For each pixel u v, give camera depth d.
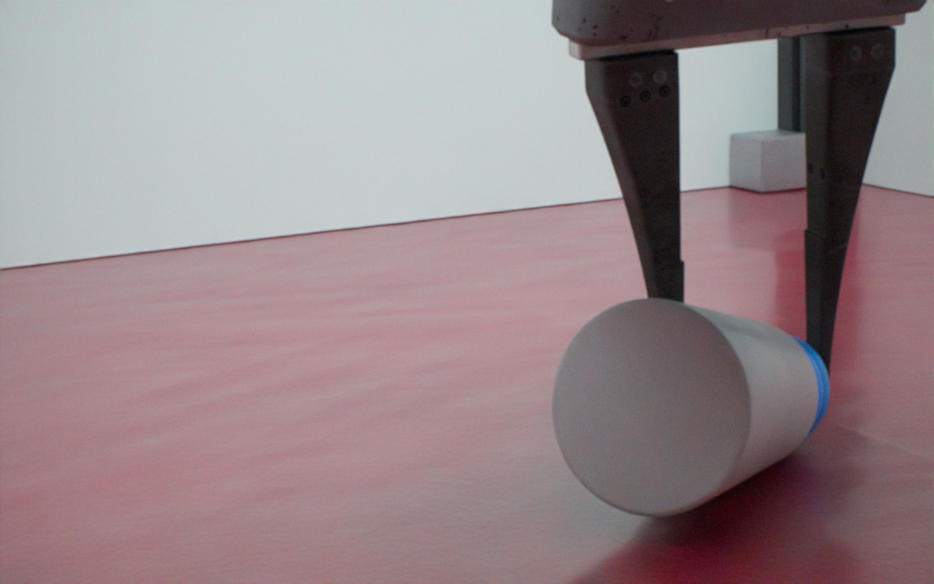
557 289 0.832
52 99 0.921
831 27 0.536
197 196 0.969
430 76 1.022
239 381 0.678
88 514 0.525
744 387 0.469
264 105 0.978
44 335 0.766
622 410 0.487
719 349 0.473
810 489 0.529
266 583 0.466
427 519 0.514
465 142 1.040
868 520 0.499
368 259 0.921
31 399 0.659
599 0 0.498
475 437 0.595
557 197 1.076
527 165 1.063
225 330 0.766
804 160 1.113
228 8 0.958
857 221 0.994
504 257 0.915
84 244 0.943
